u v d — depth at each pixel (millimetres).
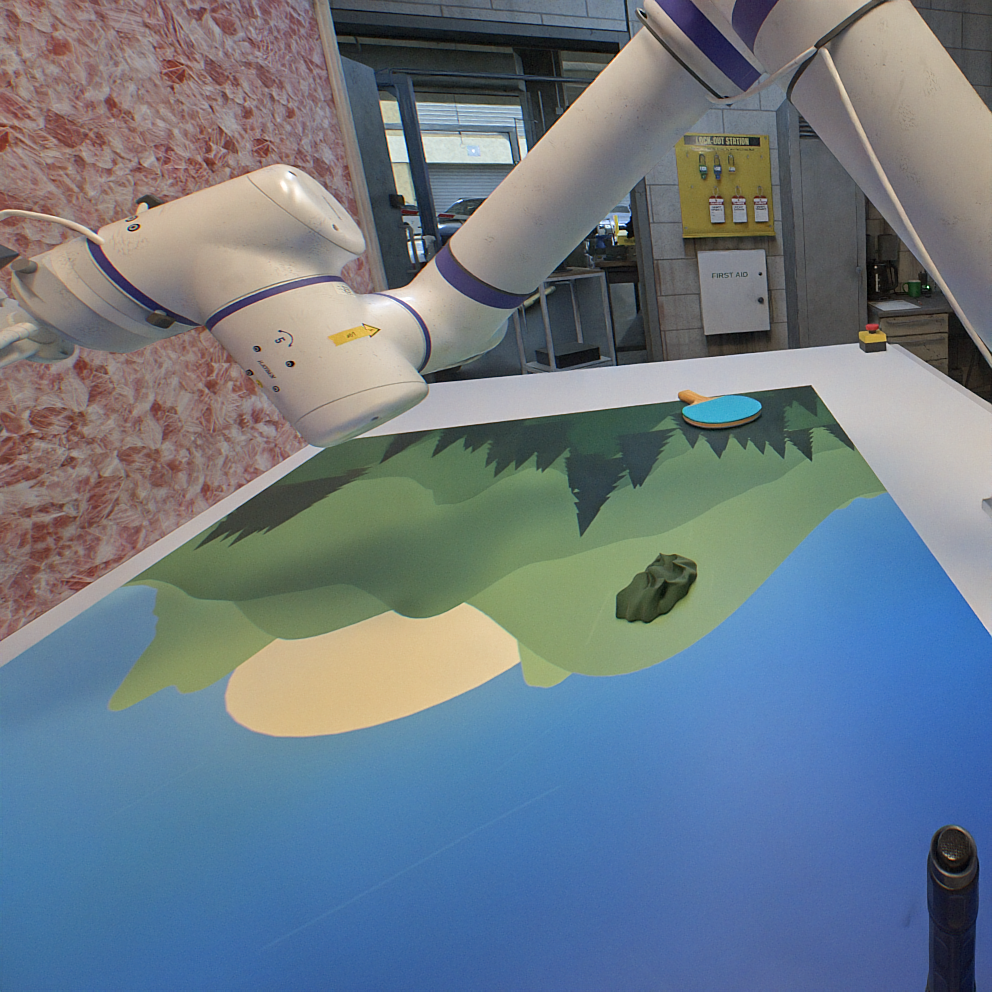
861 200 2970
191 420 850
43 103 689
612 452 1046
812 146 2835
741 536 777
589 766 460
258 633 607
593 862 392
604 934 353
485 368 4712
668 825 415
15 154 655
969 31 3453
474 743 480
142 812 427
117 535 729
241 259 495
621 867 389
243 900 372
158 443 795
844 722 497
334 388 516
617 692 529
